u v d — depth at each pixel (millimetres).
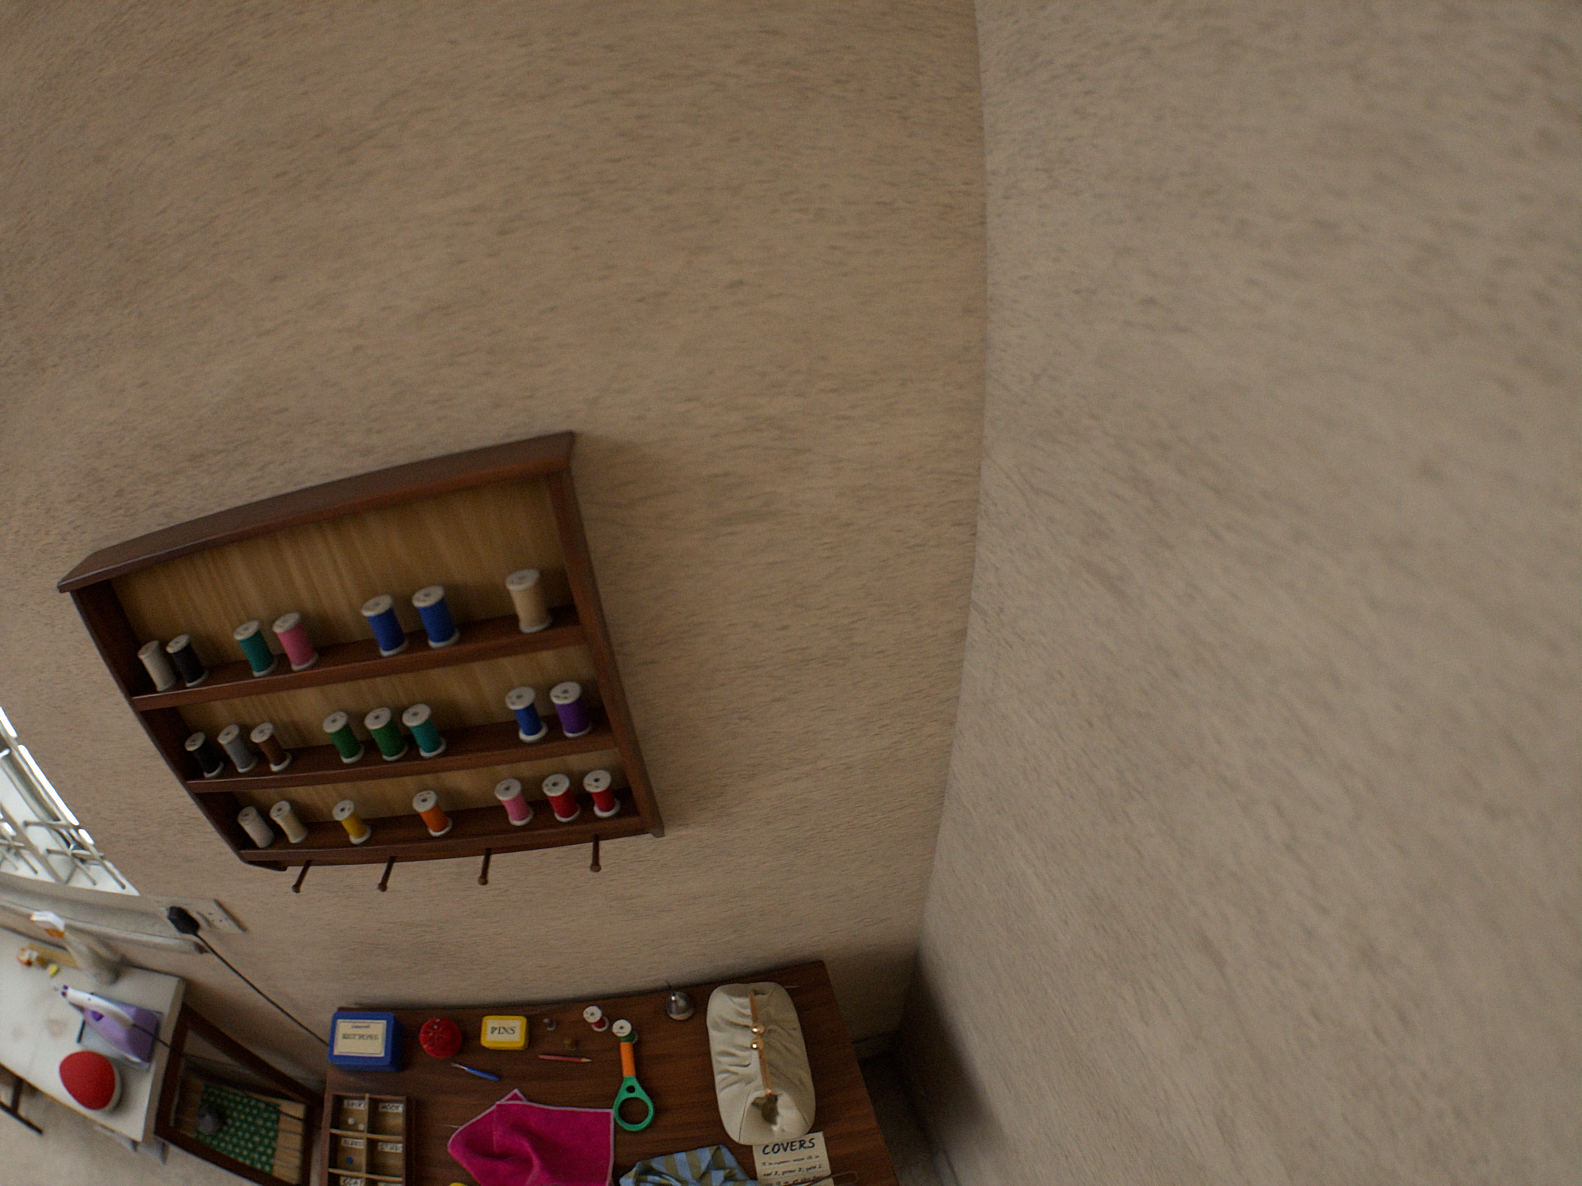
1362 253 171
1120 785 421
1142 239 306
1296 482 242
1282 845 261
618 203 403
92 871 660
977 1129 768
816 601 602
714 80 372
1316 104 160
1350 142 152
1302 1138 187
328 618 483
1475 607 148
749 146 402
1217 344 274
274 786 490
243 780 478
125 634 412
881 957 1005
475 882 693
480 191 373
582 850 699
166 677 431
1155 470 347
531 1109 669
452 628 491
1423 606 176
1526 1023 76
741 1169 608
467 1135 608
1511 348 113
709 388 485
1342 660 224
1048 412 450
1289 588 256
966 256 476
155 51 211
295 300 367
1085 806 471
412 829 589
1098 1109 430
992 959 686
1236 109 204
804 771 710
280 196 325
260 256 341
